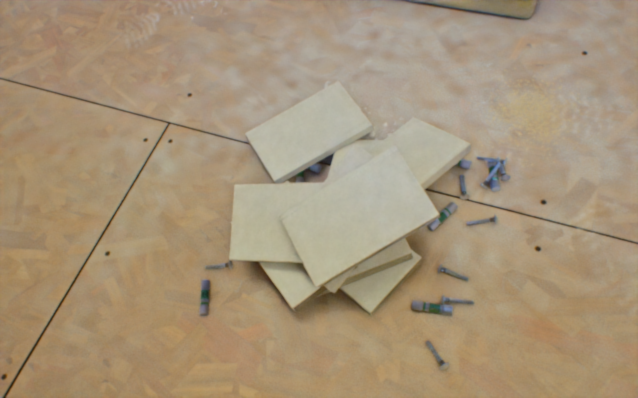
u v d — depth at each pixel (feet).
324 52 3.676
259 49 3.774
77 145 3.642
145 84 3.788
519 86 3.330
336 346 2.814
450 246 2.956
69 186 3.507
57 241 3.341
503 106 3.286
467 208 3.037
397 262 2.857
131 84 3.806
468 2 3.565
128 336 3.008
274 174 3.157
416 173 2.860
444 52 3.525
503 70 3.397
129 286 3.138
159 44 3.932
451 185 3.112
